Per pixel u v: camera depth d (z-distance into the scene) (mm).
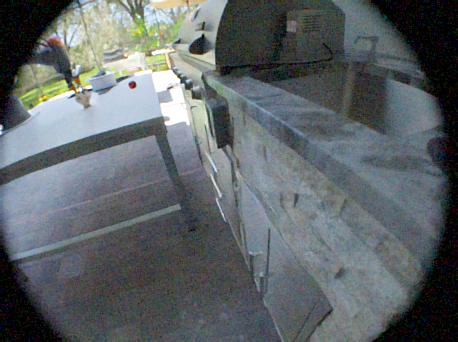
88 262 1201
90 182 1945
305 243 368
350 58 619
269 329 820
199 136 1514
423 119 435
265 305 900
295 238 408
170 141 2434
